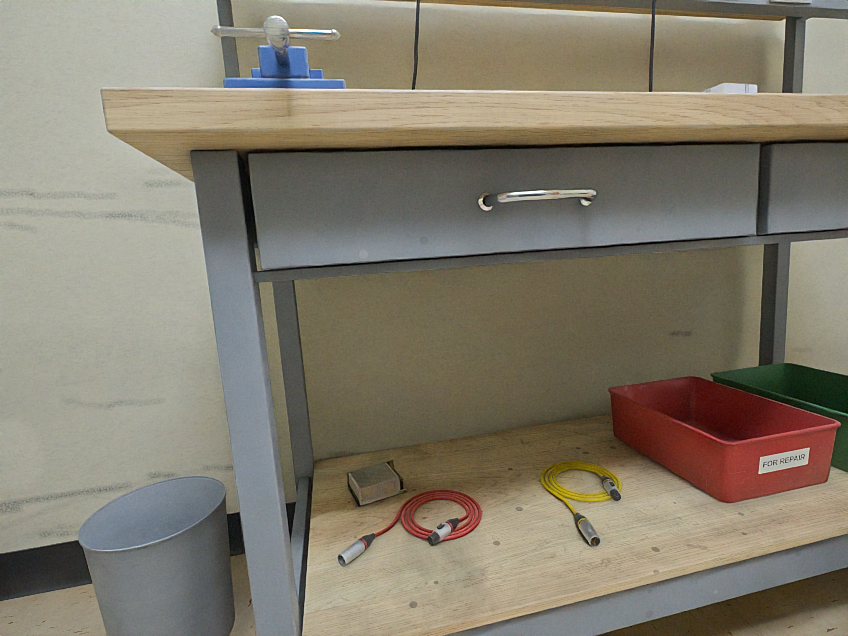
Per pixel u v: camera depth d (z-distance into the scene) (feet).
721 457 2.488
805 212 1.945
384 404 3.735
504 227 1.654
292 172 1.470
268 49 1.288
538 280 3.894
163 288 3.256
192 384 3.385
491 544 2.313
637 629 2.651
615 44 3.768
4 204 2.981
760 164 1.923
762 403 3.064
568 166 1.678
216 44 3.129
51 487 3.265
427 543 2.356
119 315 3.216
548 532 2.378
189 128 1.228
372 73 3.378
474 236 1.634
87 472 3.305
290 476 3.640
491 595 1.971
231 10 2.948
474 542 2.338
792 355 4.625
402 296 3.650
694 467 2.698
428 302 3.704
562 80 3.708
